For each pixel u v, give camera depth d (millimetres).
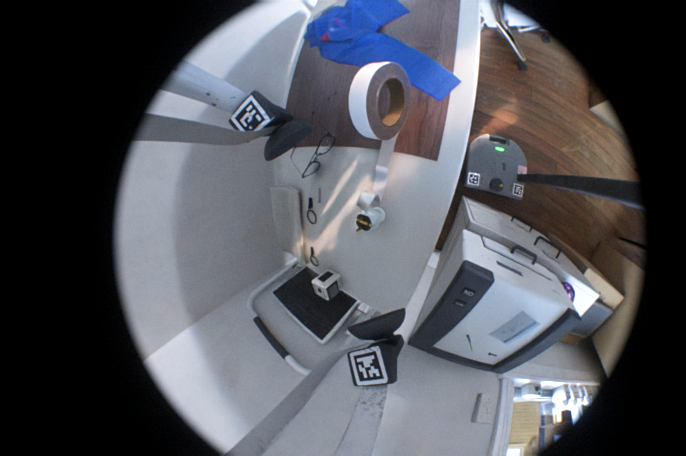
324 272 460
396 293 375
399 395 292
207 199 255
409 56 131
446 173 217
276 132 58
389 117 192
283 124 63
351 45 140
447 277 295
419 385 323
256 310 430
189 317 204
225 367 185
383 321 72
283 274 592
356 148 273
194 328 207
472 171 617
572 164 309
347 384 307
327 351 395
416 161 232
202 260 277
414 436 160
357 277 424
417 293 707
